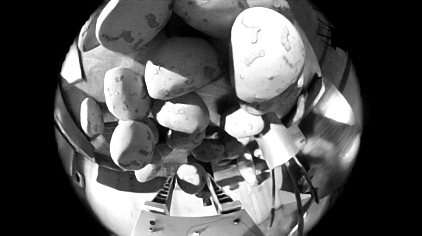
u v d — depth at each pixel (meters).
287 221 0.115
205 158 0.231
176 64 0.070
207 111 0.145
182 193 0.333
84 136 0.127
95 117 0.089
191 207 0.292
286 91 0.058
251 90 0.068
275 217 0.214
